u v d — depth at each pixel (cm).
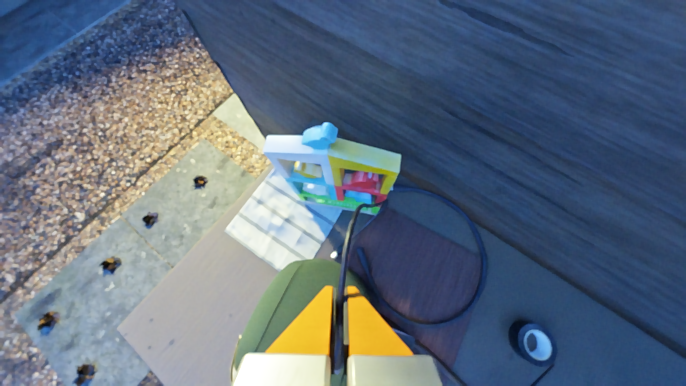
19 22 159.5
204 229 110.4
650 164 17.4
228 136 127.6
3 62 147.9
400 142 35.7
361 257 34.7
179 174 120.1
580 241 28.4
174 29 155.4
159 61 146.2
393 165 20.6
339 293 9.9
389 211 38.1
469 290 34.0
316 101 43.4
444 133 28.7
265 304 24.9
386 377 6.4
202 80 140.1
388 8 20.6
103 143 127.4
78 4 165.2
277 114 62.5
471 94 21.9
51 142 128.2
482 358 31.6
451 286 34.2
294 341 7.8
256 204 39.2
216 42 50.4
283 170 25.7
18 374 92.8
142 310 34.2
